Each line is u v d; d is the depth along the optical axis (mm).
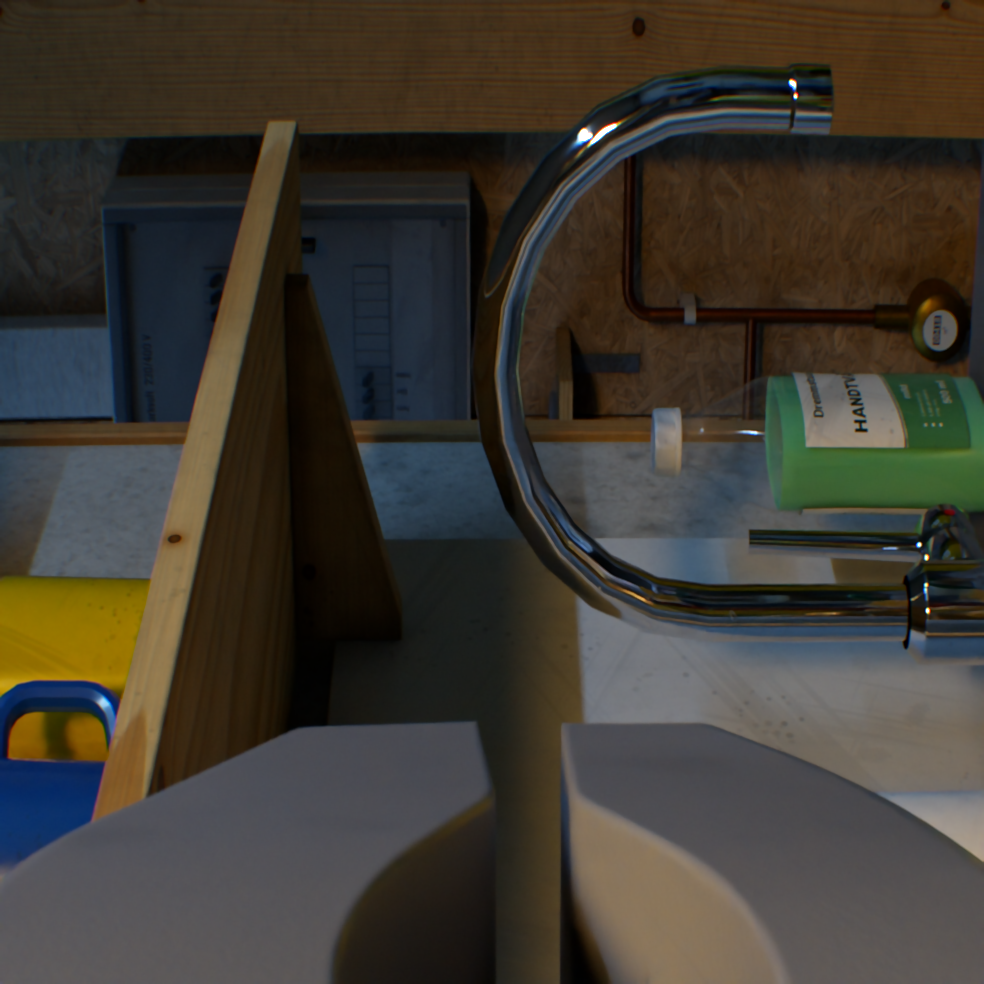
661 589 1083
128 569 1347
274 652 1125
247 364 1001
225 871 127
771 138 2765
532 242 1011
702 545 1348
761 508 1421
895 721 1193
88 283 2806
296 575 1237
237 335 1008
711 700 1208
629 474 1457
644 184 2782
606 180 2779
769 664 1239
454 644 1251
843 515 1415
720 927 126
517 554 1336
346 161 2759
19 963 114
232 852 131
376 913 126
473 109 2414
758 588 1089
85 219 2774
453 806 141
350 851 131
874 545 1146
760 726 1188
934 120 2432
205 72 2388
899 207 2802
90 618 945
